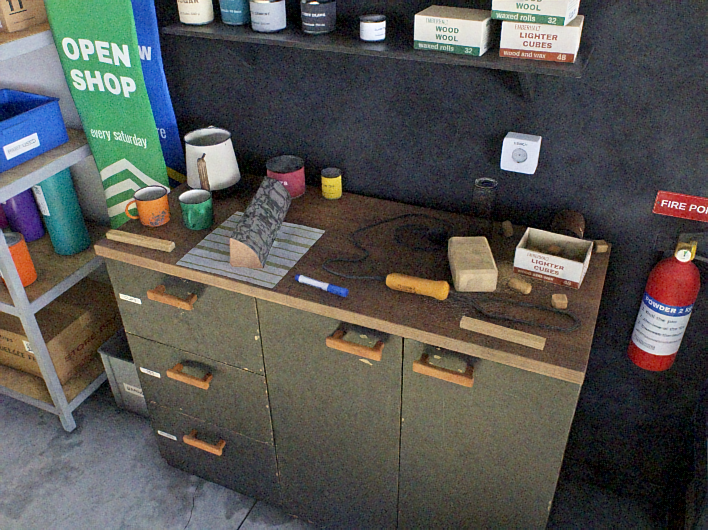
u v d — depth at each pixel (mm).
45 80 2112
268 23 1493
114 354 2287
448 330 1305
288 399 1646
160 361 1797
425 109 1613
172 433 1980
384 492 1686
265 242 1541
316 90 1713
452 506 1599
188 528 1942
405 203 1785
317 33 1485
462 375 1300
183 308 1557
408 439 1534
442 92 1571
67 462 2157
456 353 1327
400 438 1556
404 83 1599
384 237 1611
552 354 1239
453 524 1636
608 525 1926
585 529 1916
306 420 1661
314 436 1684
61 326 2256
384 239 1603
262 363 1612
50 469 2134
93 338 2387
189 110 1928
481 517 1575
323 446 1690
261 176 1914
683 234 1407
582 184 1548
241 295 1509
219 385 1740
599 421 1908
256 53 1729
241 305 1528
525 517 1508
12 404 2384
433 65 1545
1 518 1982
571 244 1472
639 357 1577
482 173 1641
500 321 1326
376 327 1354
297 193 1785
